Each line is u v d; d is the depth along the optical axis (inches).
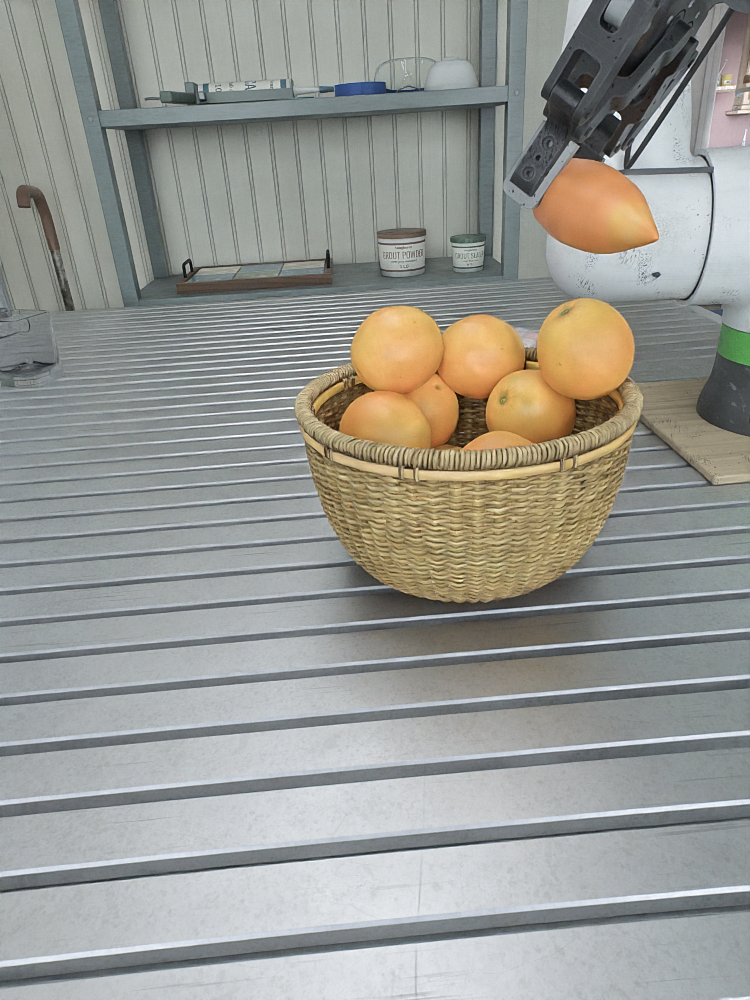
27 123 70.73
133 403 36.57
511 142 60.40
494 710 15.71
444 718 15.58
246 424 33.14
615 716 15.35
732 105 194.18
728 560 20.66
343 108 58.74
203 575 21.63
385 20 68.38
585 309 18.16
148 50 68.50
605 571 20.56
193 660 17.85
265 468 28.24
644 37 13.19
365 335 19.79
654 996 10.46
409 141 73.14
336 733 15.37
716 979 10.63
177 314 55.94
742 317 26.69
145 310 58.01
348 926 11.65
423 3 67.94
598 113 13.68
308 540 23.17
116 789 14.40
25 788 14.56
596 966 10.86
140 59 68.79
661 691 16.27
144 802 14.55
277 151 72.92
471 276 65.93
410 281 65.50
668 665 16.69
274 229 76.27
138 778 14.60
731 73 190.75
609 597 19.21
